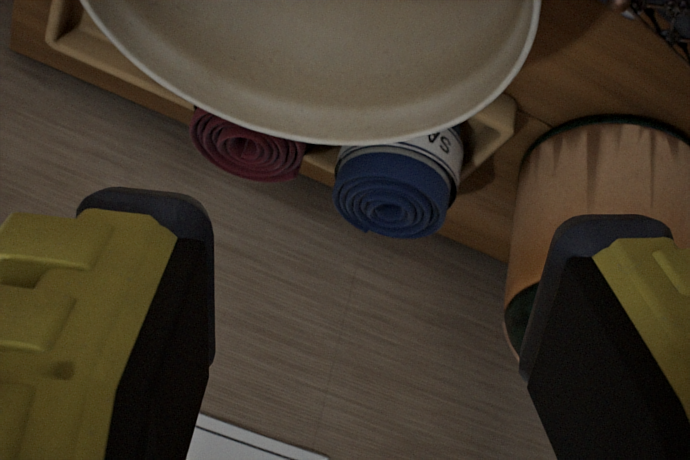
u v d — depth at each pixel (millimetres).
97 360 60
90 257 69
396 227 425
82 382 57
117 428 56
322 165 470
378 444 475
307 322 492
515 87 416
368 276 524
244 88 323
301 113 323
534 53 393
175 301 68
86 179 474
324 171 516
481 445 502
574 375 76
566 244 80
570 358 77
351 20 336
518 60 254
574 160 405
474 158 436
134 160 492
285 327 484
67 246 69
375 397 488
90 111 495
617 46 377
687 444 58
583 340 74
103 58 436
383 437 478
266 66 330
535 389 86
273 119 322
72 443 52
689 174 397
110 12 289
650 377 65
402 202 406
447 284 546
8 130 466
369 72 326
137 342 63
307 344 485
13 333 60
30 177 459
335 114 320
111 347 61
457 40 305
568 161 407
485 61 281
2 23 496
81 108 493
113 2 290
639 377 65
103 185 477
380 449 474
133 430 56
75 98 494
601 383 71
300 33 337
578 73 397
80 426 54
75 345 60
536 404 85
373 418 481
